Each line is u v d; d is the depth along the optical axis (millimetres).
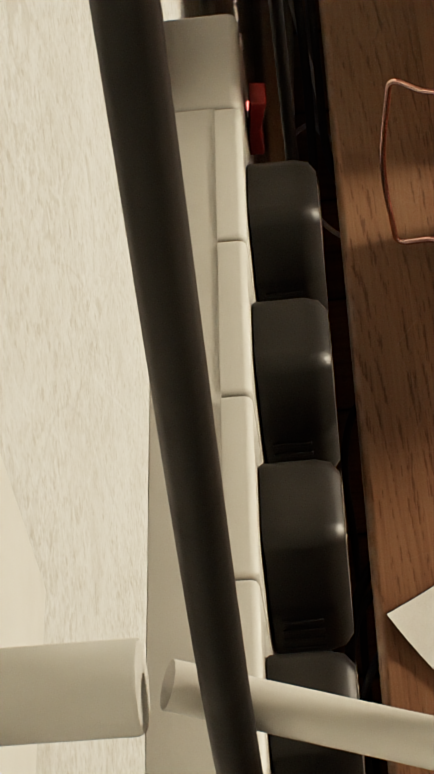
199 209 553
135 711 207
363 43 869
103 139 451
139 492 461
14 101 326
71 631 338
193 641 193
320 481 487
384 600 650
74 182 394
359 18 883
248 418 493
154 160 149
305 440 528
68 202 382
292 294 571
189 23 617
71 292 375
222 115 581
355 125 829
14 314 308
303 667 447
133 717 207
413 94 839
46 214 352
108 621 387
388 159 810
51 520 327
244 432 489
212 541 181
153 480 483
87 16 440
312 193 567
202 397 168
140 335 495
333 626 489
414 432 701
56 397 345
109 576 394
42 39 366
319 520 477
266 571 479
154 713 434
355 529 1267
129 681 207
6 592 237
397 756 208
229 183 558
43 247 345
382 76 851
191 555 182
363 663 1253
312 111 1023
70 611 339
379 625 644
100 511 389
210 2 960
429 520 672
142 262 156
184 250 156
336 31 878
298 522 478
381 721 209
